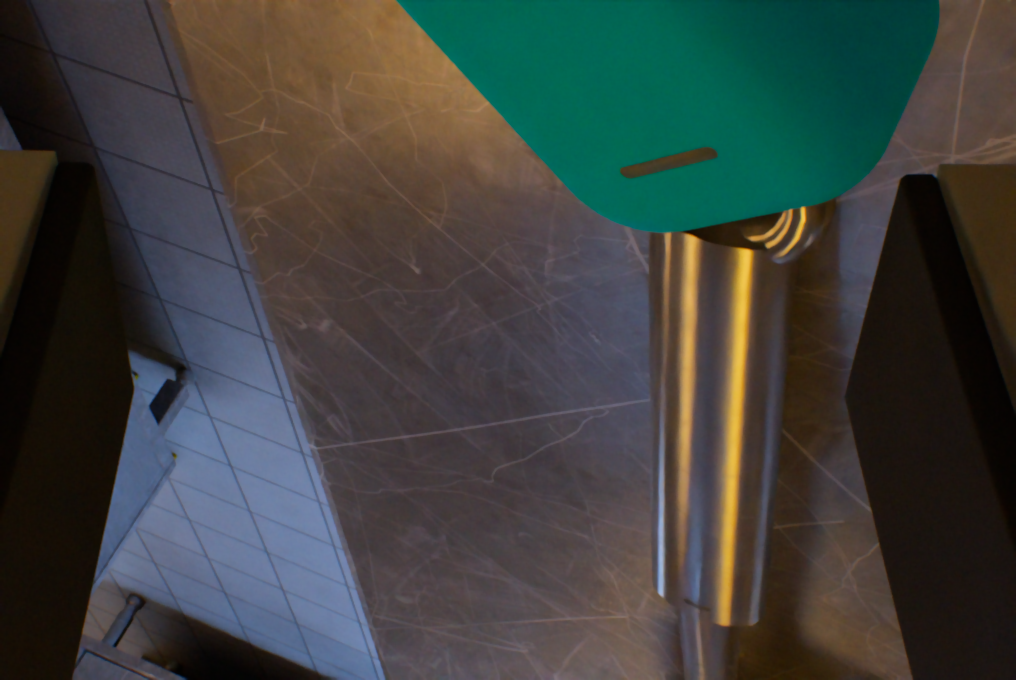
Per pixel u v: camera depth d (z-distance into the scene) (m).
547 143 0.186
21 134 2.516
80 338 0.088
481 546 0.422
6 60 2.351
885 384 0.095
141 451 2.809
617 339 0.308
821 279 0.265
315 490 3.188
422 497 0.413
